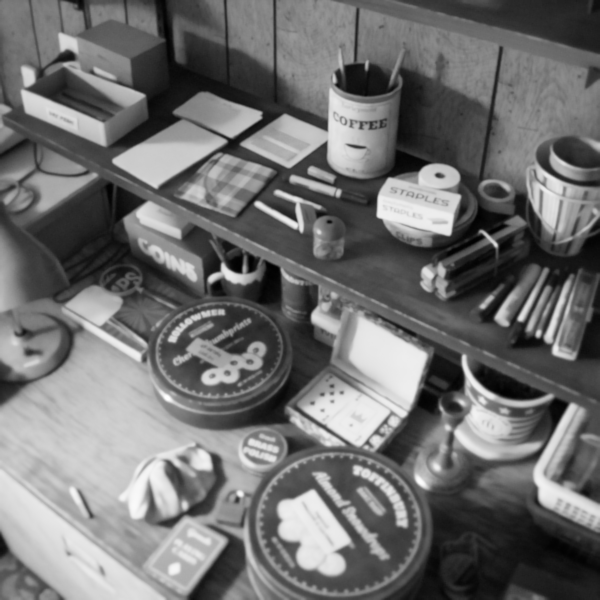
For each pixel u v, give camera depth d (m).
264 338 1.366
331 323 1.408
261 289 1.503
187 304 1.427
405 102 1.250
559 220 1.026
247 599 1.037
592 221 1.001
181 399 1.255
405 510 1.018
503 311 0.967
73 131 1.290
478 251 1.002
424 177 1.079
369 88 1.243
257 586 0.998
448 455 1.189
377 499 1.032
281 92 1.392
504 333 0.951
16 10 1.751
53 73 1.370
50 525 1.354
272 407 1.315
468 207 1.085
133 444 1.252
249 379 1.290
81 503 1.145
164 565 1.049
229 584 1.056
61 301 1.510
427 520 1.005
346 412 1.296
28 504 1.371
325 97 1.339
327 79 1.320
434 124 1.236
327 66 1.307
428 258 1.063
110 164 1.223
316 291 1.455
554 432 1.285
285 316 1.505
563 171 1.005
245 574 1.070
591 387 0.880
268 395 1.285
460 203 1.112
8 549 1.698
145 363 1.397
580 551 1.055
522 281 1.011
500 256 1.023
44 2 1.676
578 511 1.010
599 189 0.979
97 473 1.201
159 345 1.344
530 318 0.968
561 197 0.997
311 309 1.475
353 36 1.251
